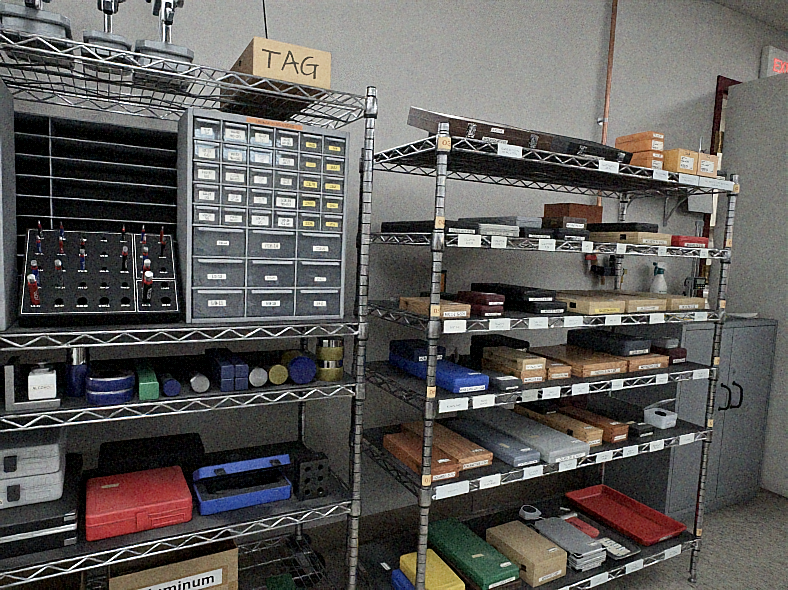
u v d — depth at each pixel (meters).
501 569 1.550
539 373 1.526
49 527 1.086
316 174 1.281
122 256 1.123
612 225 1.738
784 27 3.060
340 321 1.308
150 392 1.117
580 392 1.540
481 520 1.975
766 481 2.722
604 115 2.454
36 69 1.142
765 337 2.534
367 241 1.303
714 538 2.248
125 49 1.083
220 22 1.671
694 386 2.304
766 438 2.721
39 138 1.190
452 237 1.415
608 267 2.539
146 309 1.123
